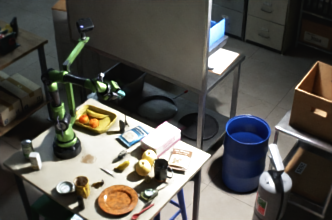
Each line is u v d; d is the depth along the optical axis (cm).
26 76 476.3
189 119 377.7
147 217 241.0
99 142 286.9
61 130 267.0
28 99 392.9
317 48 508.7
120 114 308.8
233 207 341.5
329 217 331.9
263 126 343.6
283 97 449.6
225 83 467.4
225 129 335.6
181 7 285.2
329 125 273.0
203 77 302.6
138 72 409.6
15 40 366.0
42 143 285.4
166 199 251.1
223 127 372.7
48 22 570.8
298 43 532.3
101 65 446.3
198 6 277.3
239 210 339.2
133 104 395.8
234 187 350.5
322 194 310.8
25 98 389.6
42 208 281.0
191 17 284.5
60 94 451.6
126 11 314.2
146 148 277.0
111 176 264.3
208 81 318.1
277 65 494.5
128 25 319.6
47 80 243.9
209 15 277.0
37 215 285.8
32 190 352.2
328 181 320.4
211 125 371.9
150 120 376.8
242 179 342.7
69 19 353.5
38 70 485.1
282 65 494.6
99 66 448.4
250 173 339.2
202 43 289.5
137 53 328.0
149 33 311.7
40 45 371.0
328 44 499.4
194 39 291.7
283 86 464.0
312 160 337.5
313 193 311.7
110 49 342.7
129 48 330.2
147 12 303.5
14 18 375.7
